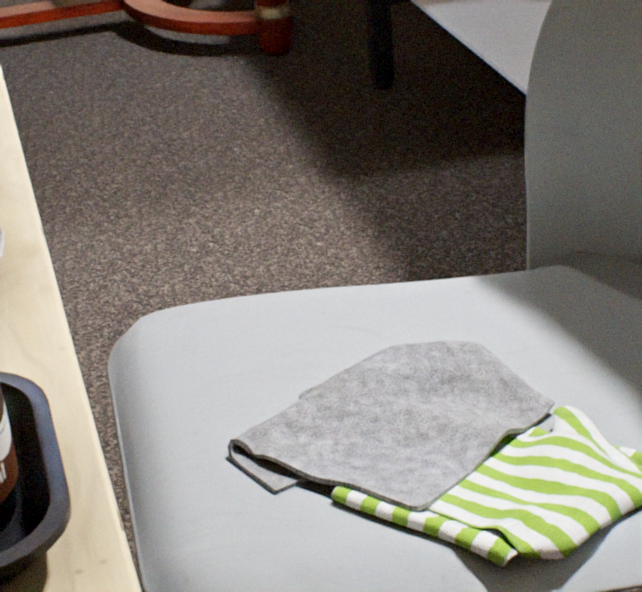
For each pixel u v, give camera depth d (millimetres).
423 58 3091
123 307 2198
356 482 987
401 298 1253
